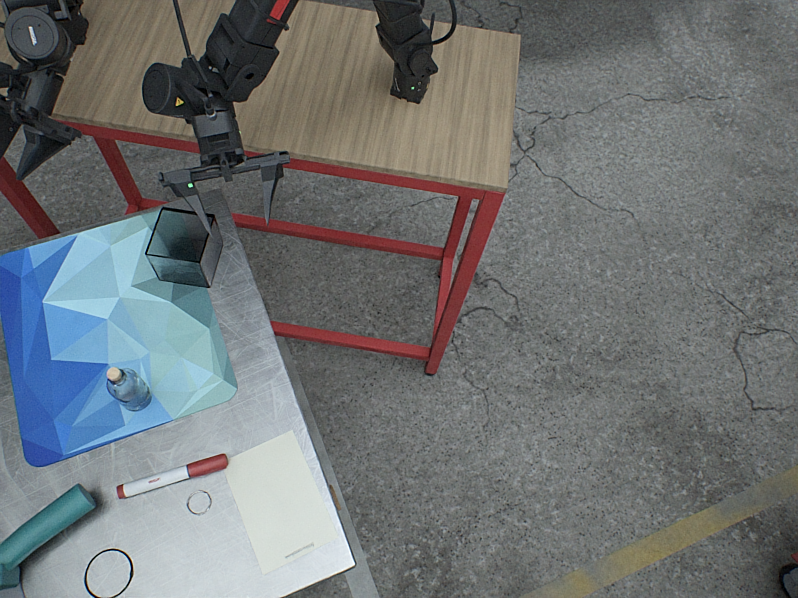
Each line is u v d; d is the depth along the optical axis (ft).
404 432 5.686
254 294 3.075
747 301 6.497
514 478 5.565
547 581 5.213
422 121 3.470
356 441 5.624
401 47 3.087
